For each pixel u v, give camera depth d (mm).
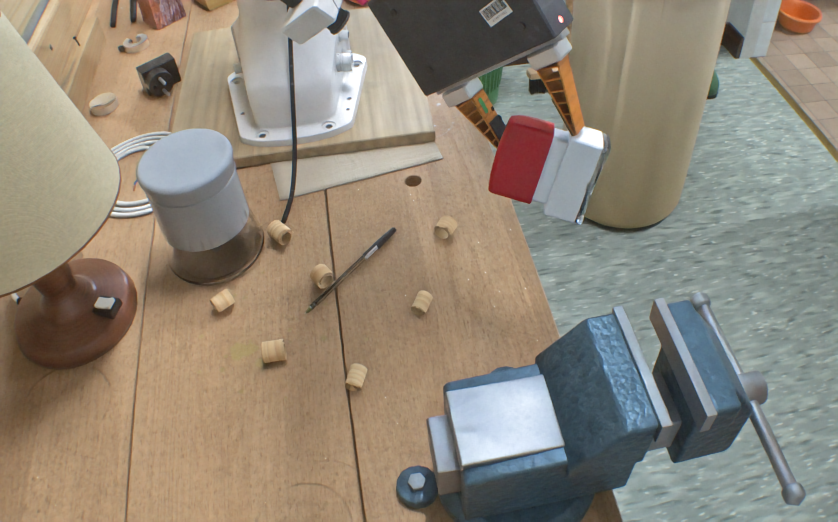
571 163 514
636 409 442
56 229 507
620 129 1639
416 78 533
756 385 517
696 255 1829
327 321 664
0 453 576
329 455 571
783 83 2352
